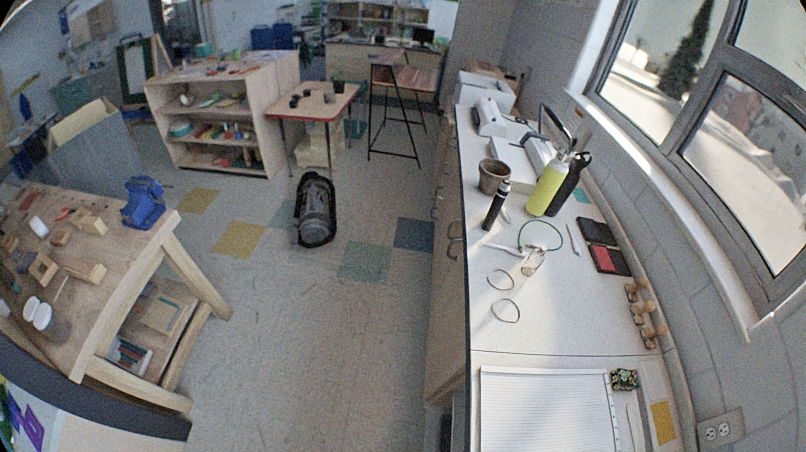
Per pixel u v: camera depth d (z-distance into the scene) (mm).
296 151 2147
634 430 407
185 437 843
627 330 588
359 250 1756
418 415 1126
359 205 2051
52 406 282
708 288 464
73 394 362
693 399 414
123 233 713
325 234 1608
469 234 764
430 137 2955
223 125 1973
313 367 1221
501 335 561
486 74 2004
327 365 1238
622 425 421
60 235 609
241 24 3043
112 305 560
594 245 778
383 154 2591
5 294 374
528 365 517
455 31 2608
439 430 916
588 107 1135
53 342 396
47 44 1761
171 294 1100
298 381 1162
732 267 462
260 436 957
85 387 416
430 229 1962
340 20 5296
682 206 620
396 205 2098
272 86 1814
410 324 1446
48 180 1814
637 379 470
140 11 2230
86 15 1777
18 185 1654
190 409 947
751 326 332
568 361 526
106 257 636
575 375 497
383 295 1552
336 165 2274
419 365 1295
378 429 1064
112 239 687
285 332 1320
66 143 915
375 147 2668
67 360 389
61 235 611
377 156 2554
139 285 720
